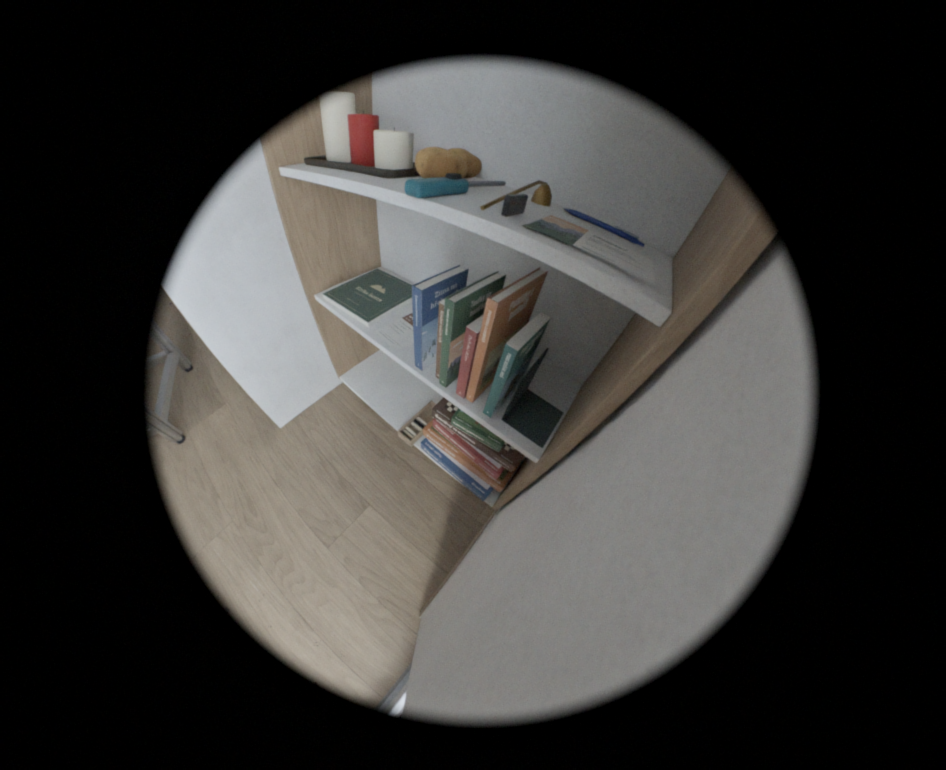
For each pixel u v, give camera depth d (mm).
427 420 869
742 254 116
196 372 874
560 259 216
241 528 596
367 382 926
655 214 307
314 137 381
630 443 191
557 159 334
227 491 646
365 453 844
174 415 735
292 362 737
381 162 329
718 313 155
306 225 500
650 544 94
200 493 613
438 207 252
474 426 621
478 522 773
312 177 334
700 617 51
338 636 500
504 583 233
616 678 57
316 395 912
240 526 598
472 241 534
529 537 276
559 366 612
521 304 396
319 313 687
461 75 304
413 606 590
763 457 64
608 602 91
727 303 147
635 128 248
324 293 620
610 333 479
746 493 64
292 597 529
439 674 177
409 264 700
